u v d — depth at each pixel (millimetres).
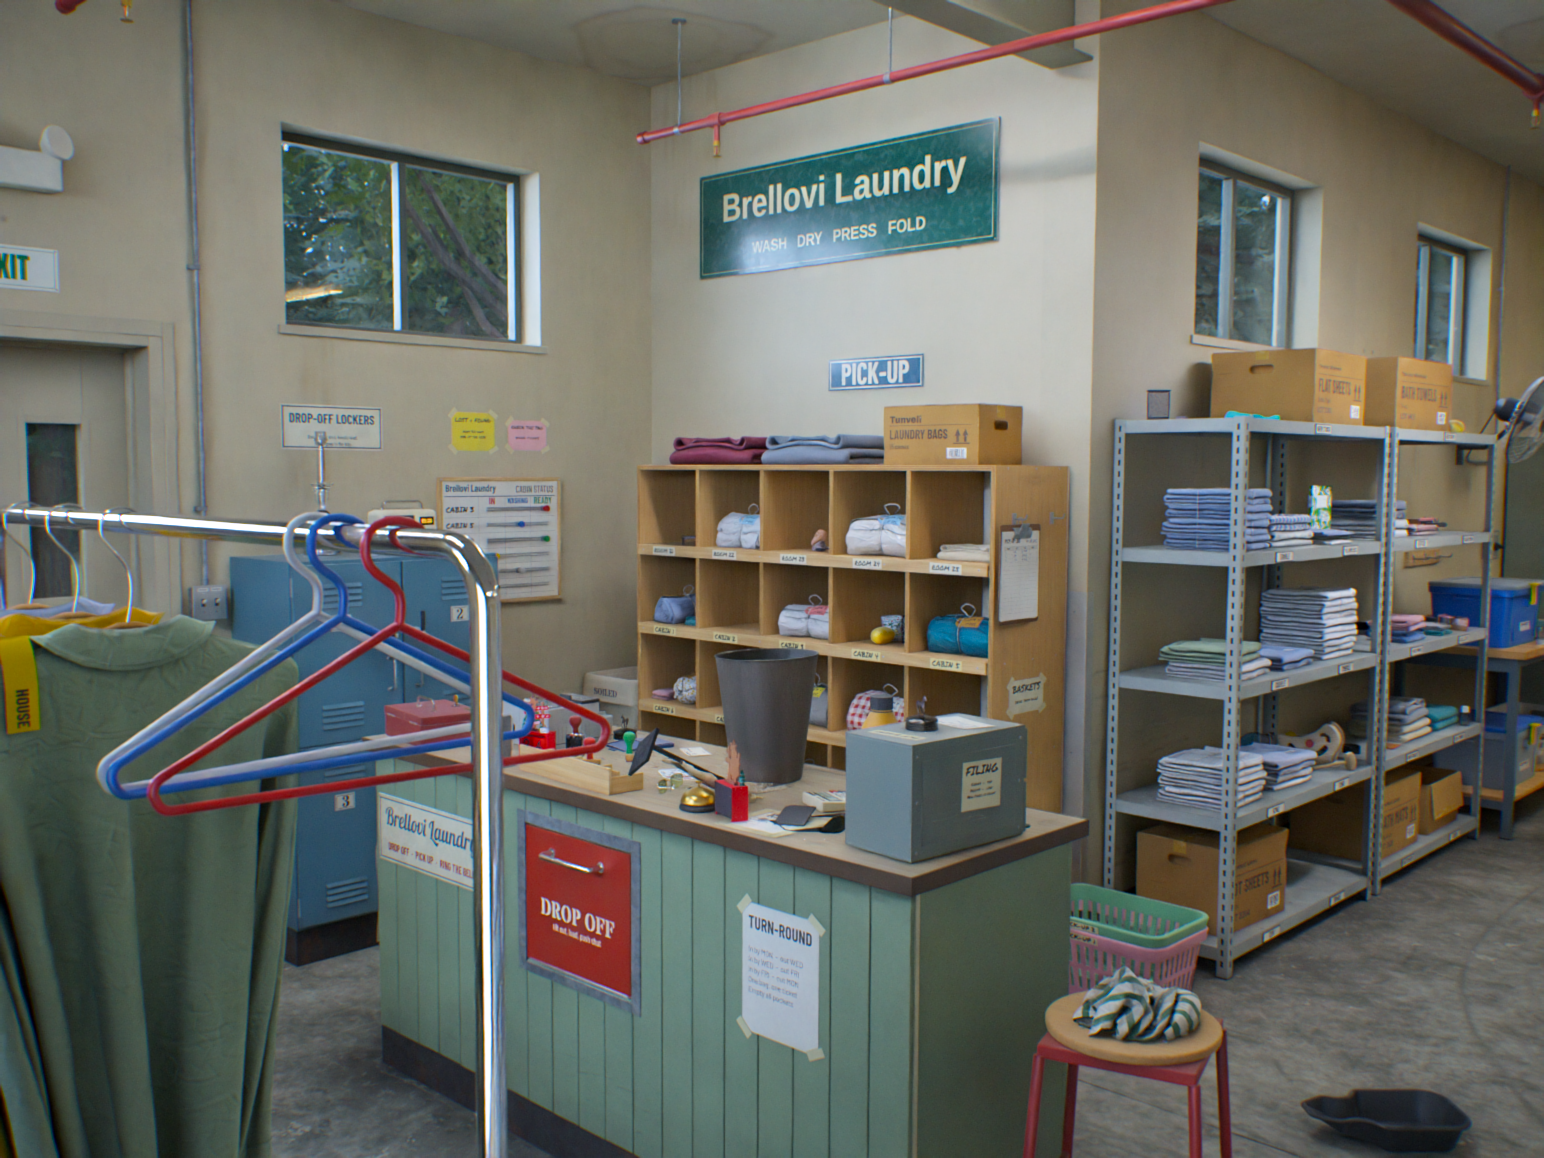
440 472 5402
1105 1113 3619
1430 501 7008
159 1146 1687
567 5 4990
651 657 5673
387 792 3806
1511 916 5251
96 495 4633
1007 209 4831
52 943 1554
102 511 1620
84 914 1571
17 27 4239
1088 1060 2489
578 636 5939
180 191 4621
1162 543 5055
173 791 1165
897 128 5139
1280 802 4796
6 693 1485
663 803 3081
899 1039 2599
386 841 3811
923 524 4701
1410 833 5858
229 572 4819
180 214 4625
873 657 4772
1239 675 4502
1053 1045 2523
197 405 4692
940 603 4796
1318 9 4997
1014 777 2789
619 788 3169
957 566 4507
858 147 5254
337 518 1252
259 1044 1730
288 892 1761
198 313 4664
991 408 4565
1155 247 4892
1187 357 5106
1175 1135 3501
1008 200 4826
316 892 4638
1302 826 5788
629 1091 3156
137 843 1629
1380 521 5340
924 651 4730
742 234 5697
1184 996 2562
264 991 1732
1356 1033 4145
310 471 5013
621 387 6027
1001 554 4399
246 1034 1727
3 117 4226
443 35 5296
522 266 5759
